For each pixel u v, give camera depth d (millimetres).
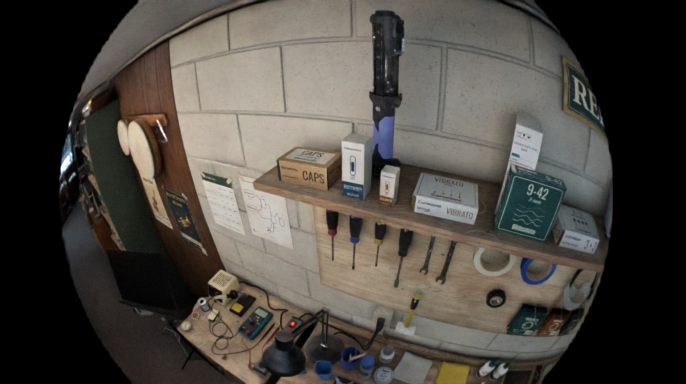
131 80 1046
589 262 286
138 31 394
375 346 1040
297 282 1128
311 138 722
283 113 727
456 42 438
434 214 452
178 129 1000
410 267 749
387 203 482
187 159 1071
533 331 582
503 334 752
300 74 637
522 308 608
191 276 1921
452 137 553
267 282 1264
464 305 728
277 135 770
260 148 826
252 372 917
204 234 1346
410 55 499
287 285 1184
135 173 1547
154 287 1106
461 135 538
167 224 1610
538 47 338
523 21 322
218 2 468
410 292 802
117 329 1648
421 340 968
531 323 573
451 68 473
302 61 615
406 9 444
